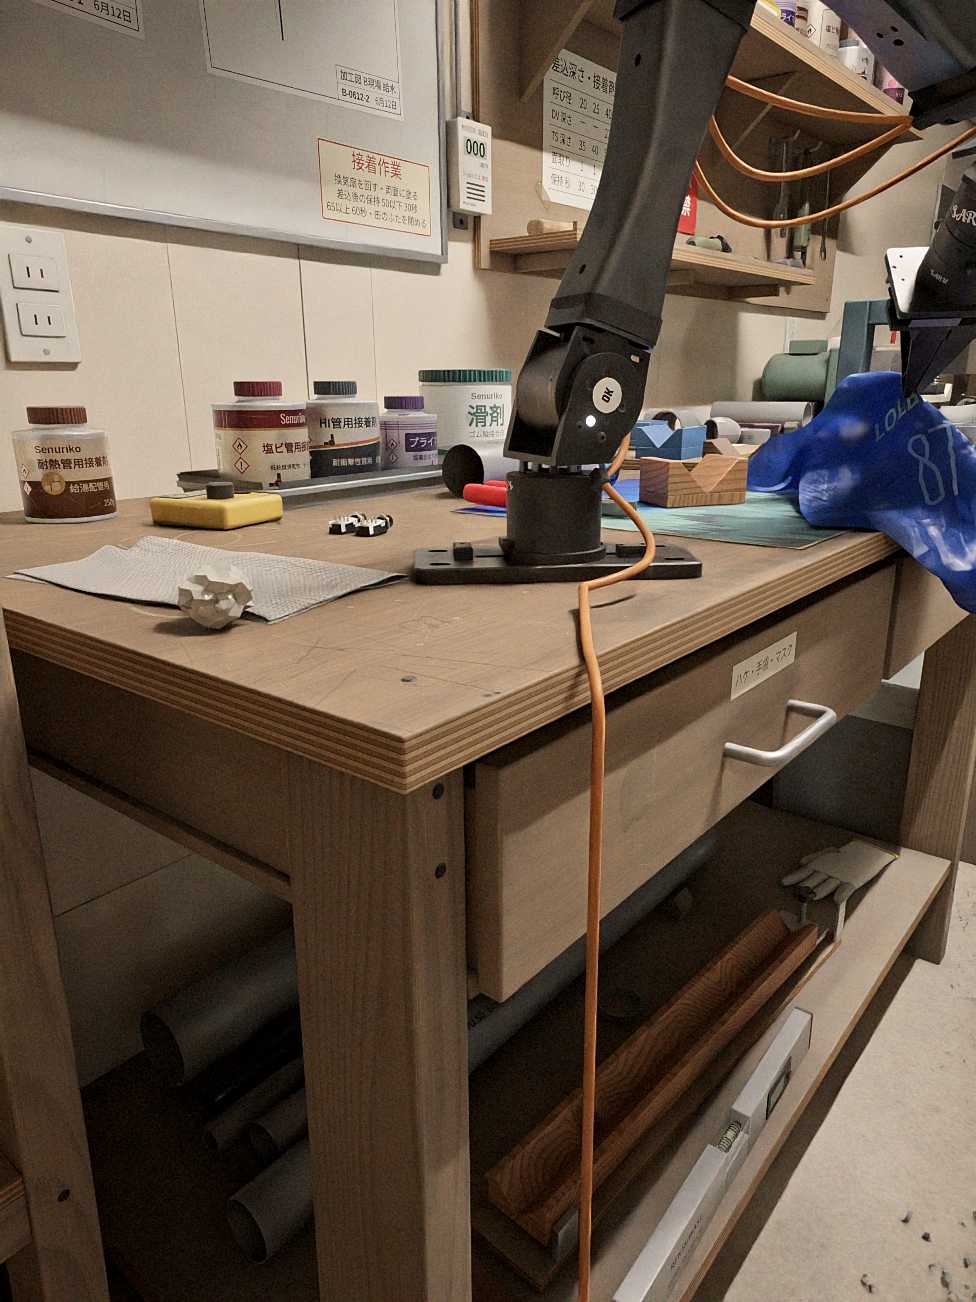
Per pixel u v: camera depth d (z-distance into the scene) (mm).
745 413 1922
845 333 1446
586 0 1252
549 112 1402
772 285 1907
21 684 718
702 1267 839
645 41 542
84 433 816
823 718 652
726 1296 1016
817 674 732
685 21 524
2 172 839
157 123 941
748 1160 942
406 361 1282
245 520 801
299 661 424
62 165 877
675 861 1367
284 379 1127
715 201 717
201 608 465
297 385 1143
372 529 752
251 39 1006
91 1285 600
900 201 2739
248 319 1073
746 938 1207
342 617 501
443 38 1214
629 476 1196
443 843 414
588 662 411
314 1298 808
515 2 1305
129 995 1113
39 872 519
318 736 366
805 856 1502
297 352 1135
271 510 830
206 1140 935
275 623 489
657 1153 945
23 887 513
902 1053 1369
